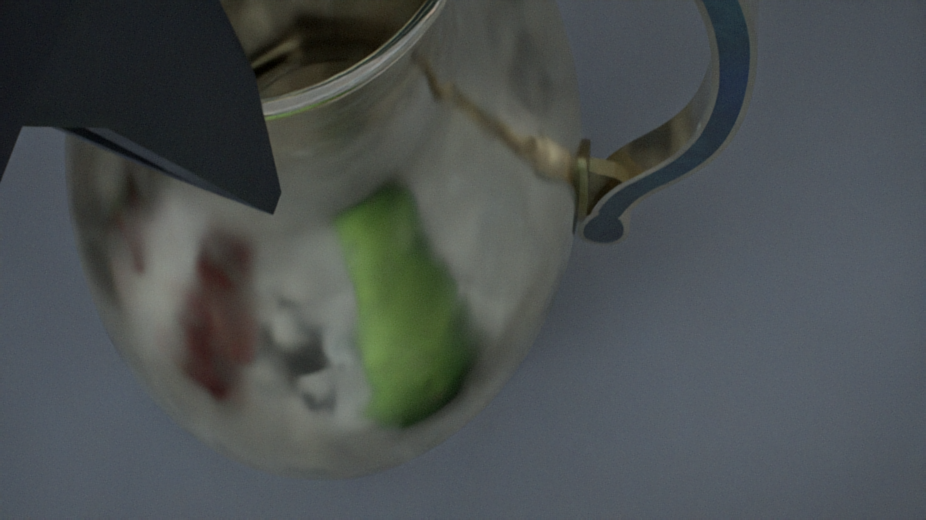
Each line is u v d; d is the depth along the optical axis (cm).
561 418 23.7
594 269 24.1
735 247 24.2
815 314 24.0
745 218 24.3
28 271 24.2
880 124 24.5
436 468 23.6
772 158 24.4
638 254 24.2
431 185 19.0
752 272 24.1
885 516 23.4
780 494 23.5
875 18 24.8
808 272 24.1
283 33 24.0
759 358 23.9
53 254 24.2
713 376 23.8
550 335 23.9
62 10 6.0
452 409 20.4
